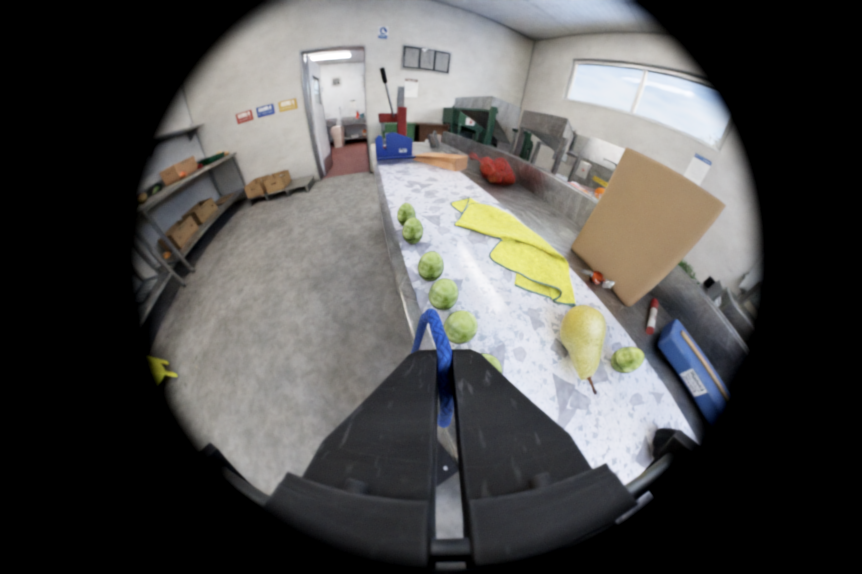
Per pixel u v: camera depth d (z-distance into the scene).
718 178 0.606
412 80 2.034
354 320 0.986
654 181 0.186
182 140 0.747
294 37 0.949
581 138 1.670
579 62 1.517
